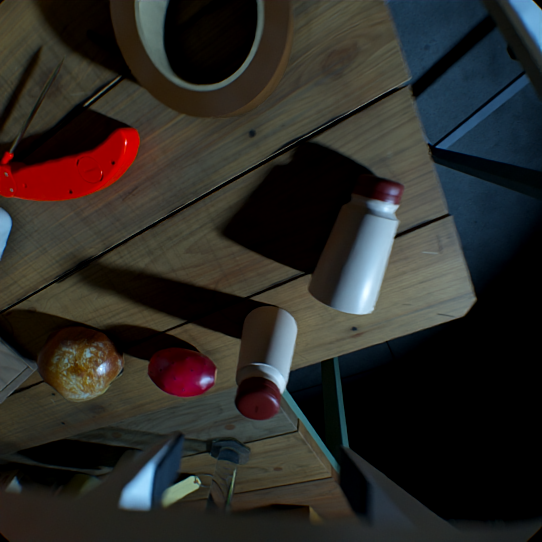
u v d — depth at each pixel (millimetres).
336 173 260
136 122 259
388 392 1529
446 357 1388
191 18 221
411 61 901
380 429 1664
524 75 724
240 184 274
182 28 226
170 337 369
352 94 232
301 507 633
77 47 238
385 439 1699
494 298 1225
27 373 407
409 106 231
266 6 176
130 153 256
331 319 330
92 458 642
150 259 321
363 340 338
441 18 846
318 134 248
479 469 1684
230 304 340
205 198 284
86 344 349
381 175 256
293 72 230
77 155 253
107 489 72
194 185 279
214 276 322
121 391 428
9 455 686
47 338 362
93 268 335
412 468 1766
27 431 510
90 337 360
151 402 432
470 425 1574
